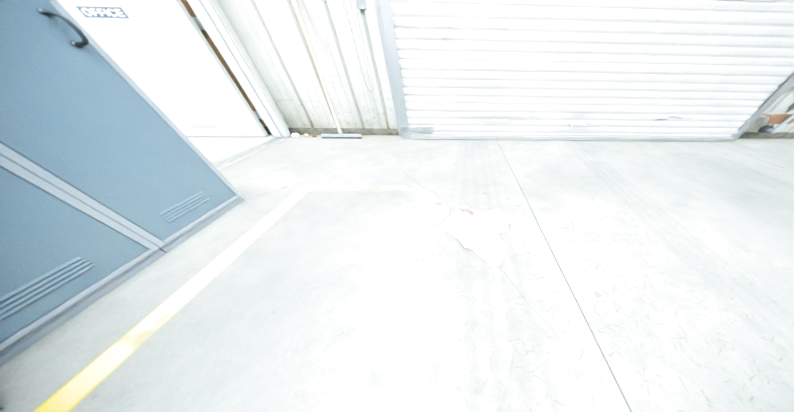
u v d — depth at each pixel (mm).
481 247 901
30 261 571
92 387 509
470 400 501
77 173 641
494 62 1673
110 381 519
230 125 1941
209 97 1772
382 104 1950
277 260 830
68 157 626
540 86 1797
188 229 918
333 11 1493
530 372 548
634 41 1602
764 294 744
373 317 656
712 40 1609
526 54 1647
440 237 951
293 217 1050
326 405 490
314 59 1637
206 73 1652
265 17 1507
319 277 770
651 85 1811
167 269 788
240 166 1509
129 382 518
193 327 624
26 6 563
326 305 685
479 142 2018
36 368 538
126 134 736
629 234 988
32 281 573
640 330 638
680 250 910
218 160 1586
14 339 551
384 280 765
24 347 569
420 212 1100
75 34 636
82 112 649
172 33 1479
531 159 1700
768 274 814
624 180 1430
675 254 890
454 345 596
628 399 508
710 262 858
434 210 1117
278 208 1108
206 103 1803
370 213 1086
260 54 1657
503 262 841
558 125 2035
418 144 1944
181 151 885
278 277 768
